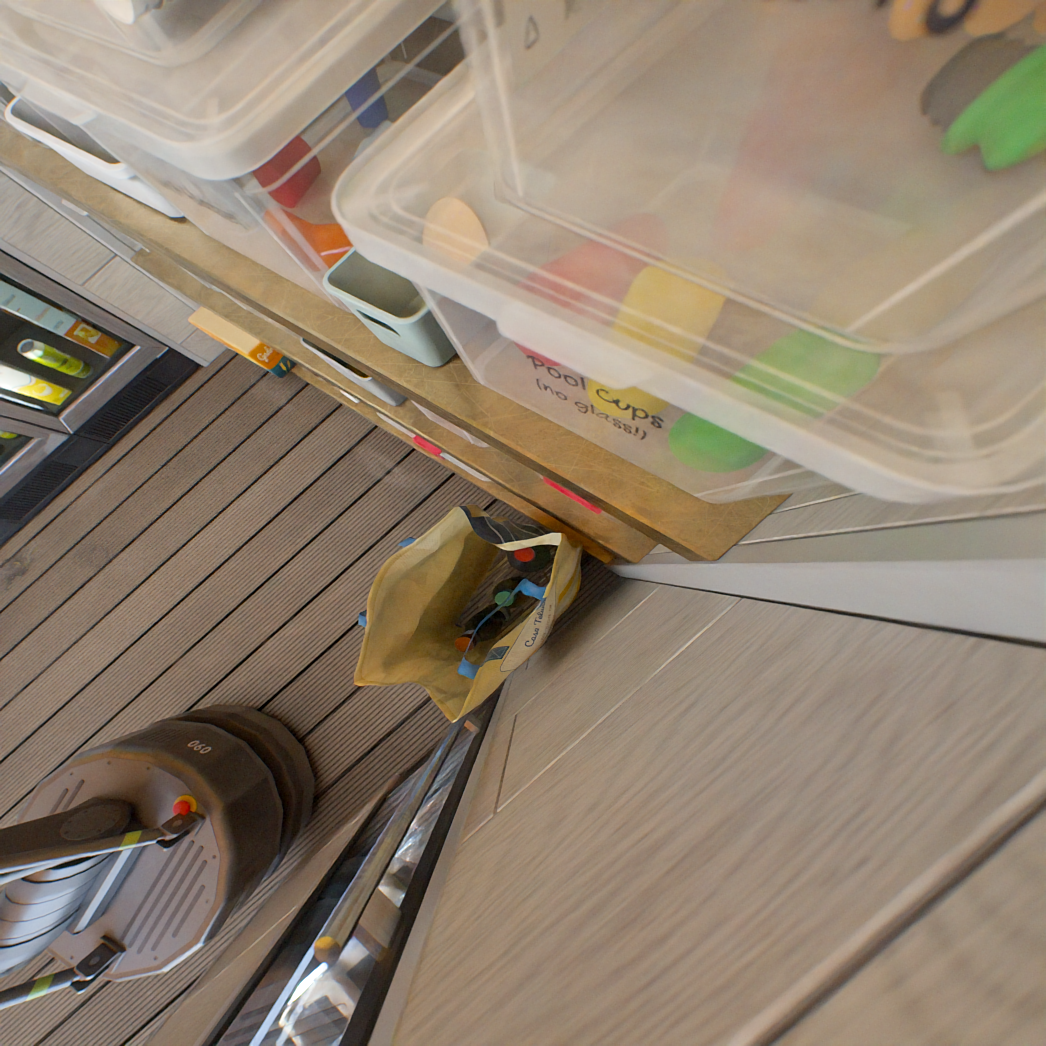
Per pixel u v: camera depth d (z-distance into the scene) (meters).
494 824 0.287
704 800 0.162
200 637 0.946
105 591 1.015
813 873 0.112
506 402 0.313
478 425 0.315
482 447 0.574
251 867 0.625
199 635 0.948
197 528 1.002
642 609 0.478
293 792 0.736
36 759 0.963
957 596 0.122
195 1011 0.453
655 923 0.134
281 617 0.921
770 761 0.154
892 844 0.104
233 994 0.398
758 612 0.261
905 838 0.103
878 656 0.158
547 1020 0.133
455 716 0.445
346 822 0.775
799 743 0.151
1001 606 0.113
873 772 0.122
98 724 0.951
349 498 0.944
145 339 0.928
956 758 0.109
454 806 0.380
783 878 0.116
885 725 0.132
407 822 0.337
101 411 0.995
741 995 0.101
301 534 0.948
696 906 0.128
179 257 0.406
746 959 0.106
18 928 0.516
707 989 0.107
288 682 0.890
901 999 0.081
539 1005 0.140
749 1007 0.098
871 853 0.106
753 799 0.146
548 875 0.195
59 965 0.865
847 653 0.172
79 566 1.042
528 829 0.246
